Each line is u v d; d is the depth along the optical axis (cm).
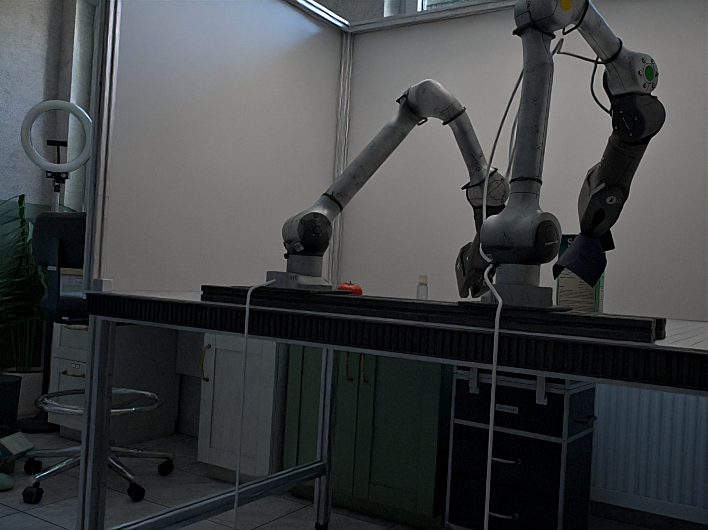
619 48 113.6
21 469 267.0
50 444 305.0
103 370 148.5
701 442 210.0
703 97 171.0
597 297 141.2
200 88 175.6
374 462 230.8
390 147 129.9
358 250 223.5
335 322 110.2
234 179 187.3
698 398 211.4
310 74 213.7
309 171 215.3
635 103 116.2
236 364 259.0
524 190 102.8
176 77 168.8
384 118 220.3
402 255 214.7
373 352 110.8
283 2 201.5
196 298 140.5
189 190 173.9
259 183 195.9
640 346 86.7
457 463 211.3
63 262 236.0
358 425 233.8
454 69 207.8
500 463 203.1
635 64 114.1
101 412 149.6
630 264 178.6
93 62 401.4
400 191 216.1
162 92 165.4
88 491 147.3
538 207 102.5
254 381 254.1
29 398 357.6
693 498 211.0
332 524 227.2
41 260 240.6
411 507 222.2
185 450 307.6
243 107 189.1
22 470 265.8
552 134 190.9
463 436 210.5
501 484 203.8
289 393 249.6
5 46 374.0
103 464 149.5
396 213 216.5
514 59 197.7
